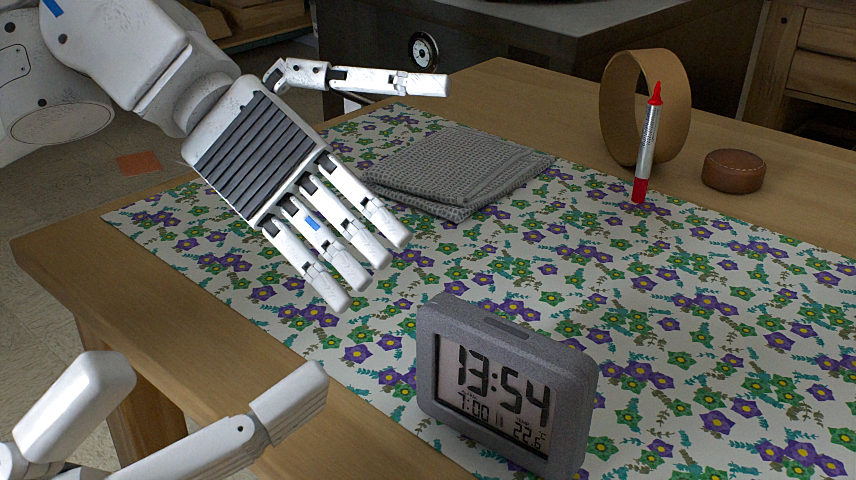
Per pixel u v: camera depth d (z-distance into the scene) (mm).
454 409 538
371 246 485
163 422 889
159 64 480
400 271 718
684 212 821
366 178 854
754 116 2076
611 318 656
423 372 531
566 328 643
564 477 486
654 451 524
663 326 646
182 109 509
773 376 592
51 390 172
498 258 739
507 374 487
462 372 513
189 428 1747
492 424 518
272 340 630
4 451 175
